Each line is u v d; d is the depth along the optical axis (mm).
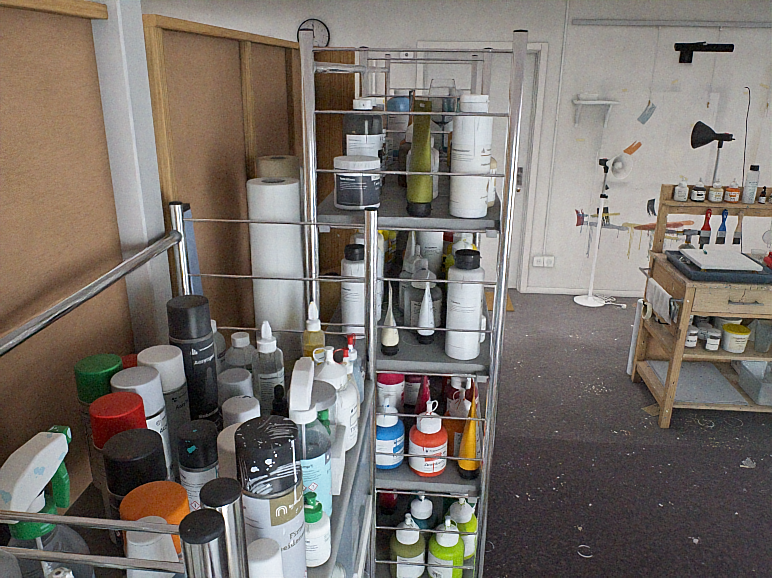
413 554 1445
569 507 2713
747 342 3322
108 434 721
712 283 3021
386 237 1658
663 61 4654
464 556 1539
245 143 1754
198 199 1433
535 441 3201
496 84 4894
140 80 1034
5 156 786
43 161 863
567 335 4503
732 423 3379
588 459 3054
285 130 2205
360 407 1114
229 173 1637
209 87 1470
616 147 4896
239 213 1733
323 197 2839
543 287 5338
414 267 1387
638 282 5246
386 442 1383
